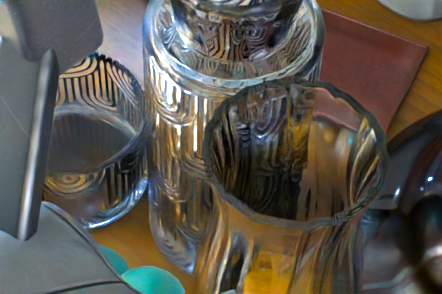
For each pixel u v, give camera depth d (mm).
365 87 694
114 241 639
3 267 218
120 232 642
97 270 234
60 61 229
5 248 223
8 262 220
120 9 735
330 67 702
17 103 226
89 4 227
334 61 705
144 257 634
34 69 225
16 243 225
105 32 724
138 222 646
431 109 698
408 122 692
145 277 324
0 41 227
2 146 227
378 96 690
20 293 215
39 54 224
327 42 713
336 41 714
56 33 224
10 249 223
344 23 725
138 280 323
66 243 234
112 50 716
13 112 226
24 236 227
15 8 215
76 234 239
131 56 714
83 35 230
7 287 214
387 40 718
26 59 225
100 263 237
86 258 234
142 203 653
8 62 226
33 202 228
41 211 239
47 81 226
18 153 226
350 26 724
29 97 225
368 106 686
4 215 227
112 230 643
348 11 741
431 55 722
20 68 226
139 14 734
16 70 226
